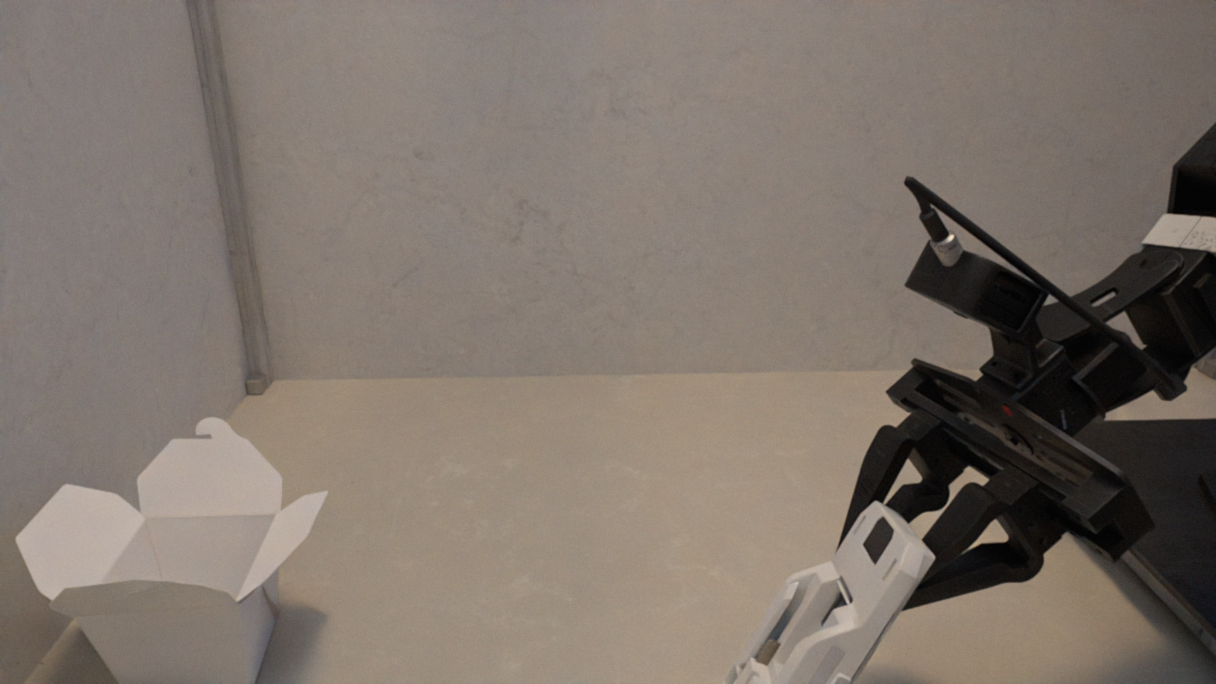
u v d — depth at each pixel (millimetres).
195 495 623
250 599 560
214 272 914
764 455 875
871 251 1007
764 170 966
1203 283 424
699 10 900
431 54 905
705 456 873
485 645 625
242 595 538
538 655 616
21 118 597
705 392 1008
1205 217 438
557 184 962
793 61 923
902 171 973
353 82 912
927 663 609
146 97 773
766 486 822
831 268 1013
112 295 711
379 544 736
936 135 959
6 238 579
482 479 832
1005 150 969
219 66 886
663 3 895
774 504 794
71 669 603
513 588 684
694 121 942
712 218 984
